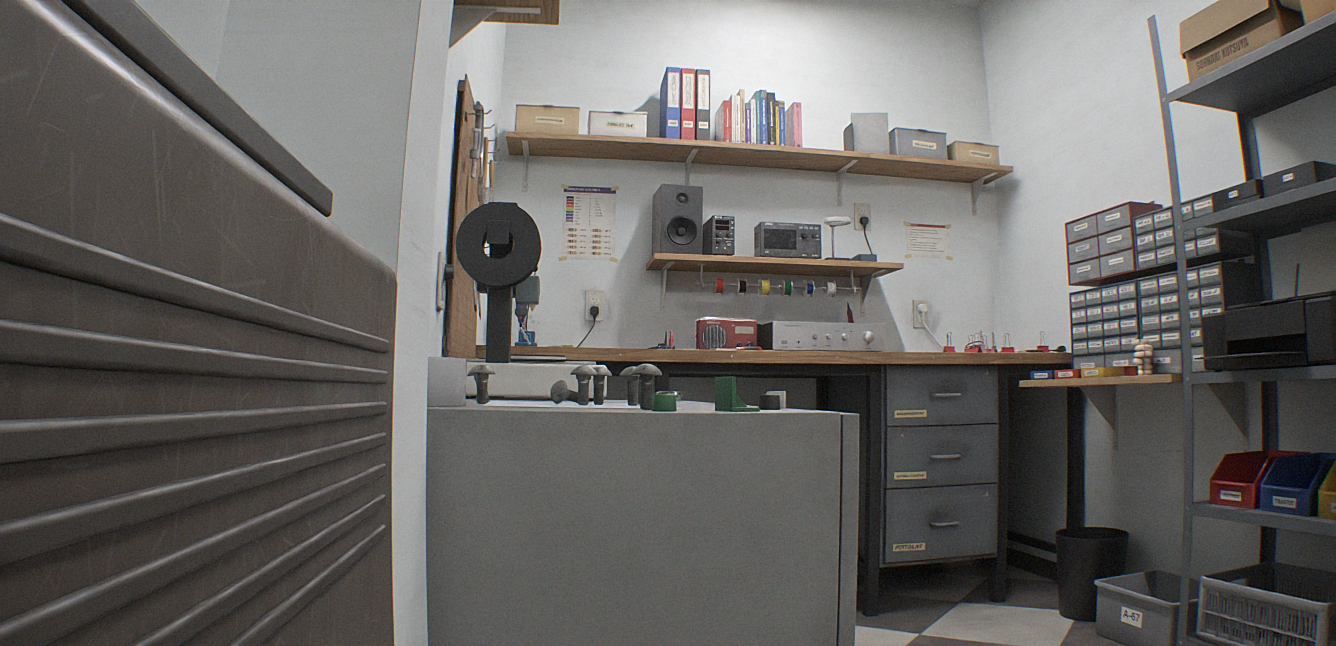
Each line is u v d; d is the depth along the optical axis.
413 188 0.565
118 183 0.134
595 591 0.686
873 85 3.394
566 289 3.078
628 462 0.704
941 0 3.496
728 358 2.474
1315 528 1.371
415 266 0.587
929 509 2.563
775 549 0.716
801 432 0.732
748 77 3.303
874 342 2.745
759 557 0.712
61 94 0.112
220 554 0.178
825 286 3.033
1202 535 2.089
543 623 0.675
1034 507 3.023
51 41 0.107
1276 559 1.790
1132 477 2.445
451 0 0.685
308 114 0.519
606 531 0.694
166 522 0.155
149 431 0.144
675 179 3.199
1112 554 2.255
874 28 3.431
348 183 0.518
